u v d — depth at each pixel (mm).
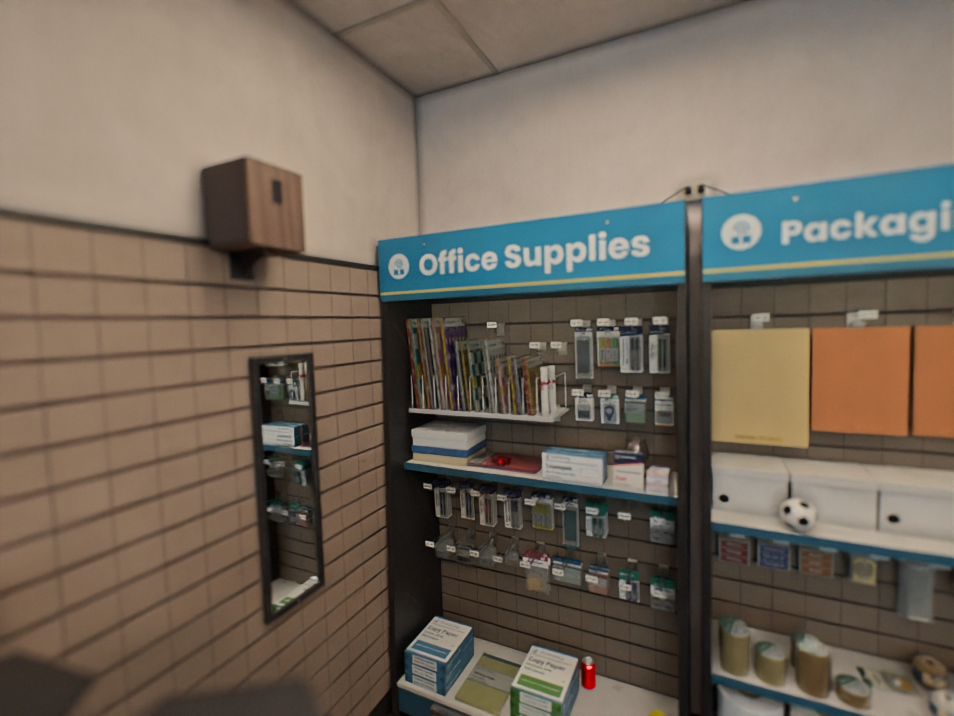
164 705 639
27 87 1021
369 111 2071
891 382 1556
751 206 1426
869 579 1629
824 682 1494
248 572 1493
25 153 1018
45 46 1049
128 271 1182
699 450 1917
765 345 1708
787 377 1685
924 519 1432
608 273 1628
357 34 1868
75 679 692
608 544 2090
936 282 1543
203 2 1382
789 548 1744
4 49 987
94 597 1126
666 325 1872
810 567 1725
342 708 1881
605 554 2105
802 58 1678
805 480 1559
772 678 1553
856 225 1316
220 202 1337
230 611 1436
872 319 1623
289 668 1640
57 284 1052
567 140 2071
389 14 1749
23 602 998
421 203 2429
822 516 1548
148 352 1236
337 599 1856
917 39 1539
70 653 1073
